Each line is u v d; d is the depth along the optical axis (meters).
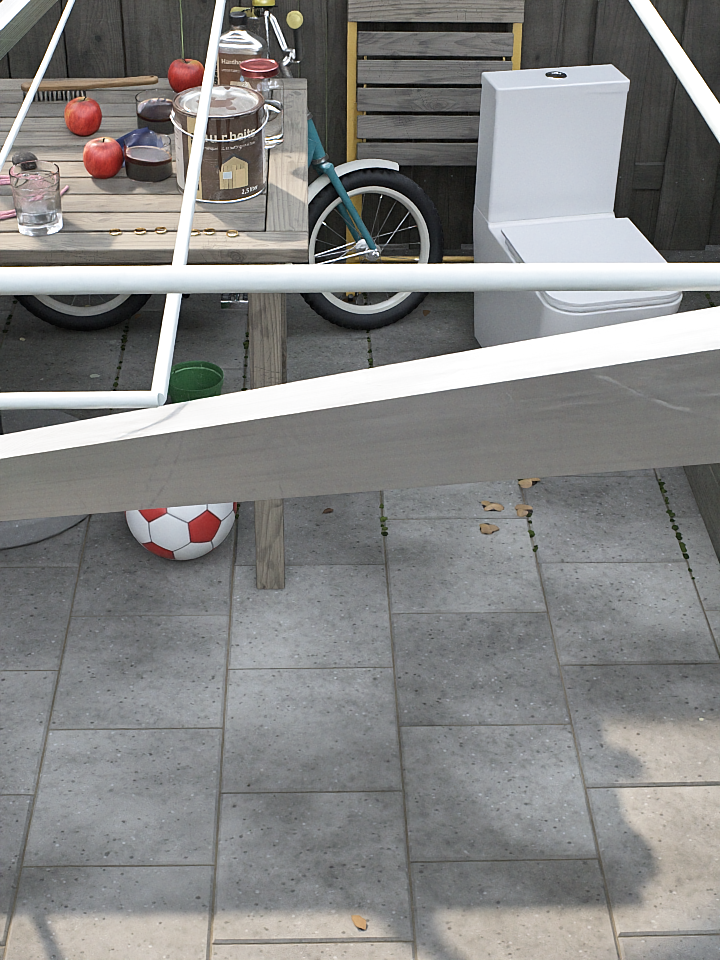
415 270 0.210
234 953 2.119
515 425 0.252
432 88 3.541
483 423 0.257
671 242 3.936
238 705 2.545
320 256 3.537
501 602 2.787
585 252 3.174
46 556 2.881
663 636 2.713
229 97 2.484
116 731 2.488
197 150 0.477
